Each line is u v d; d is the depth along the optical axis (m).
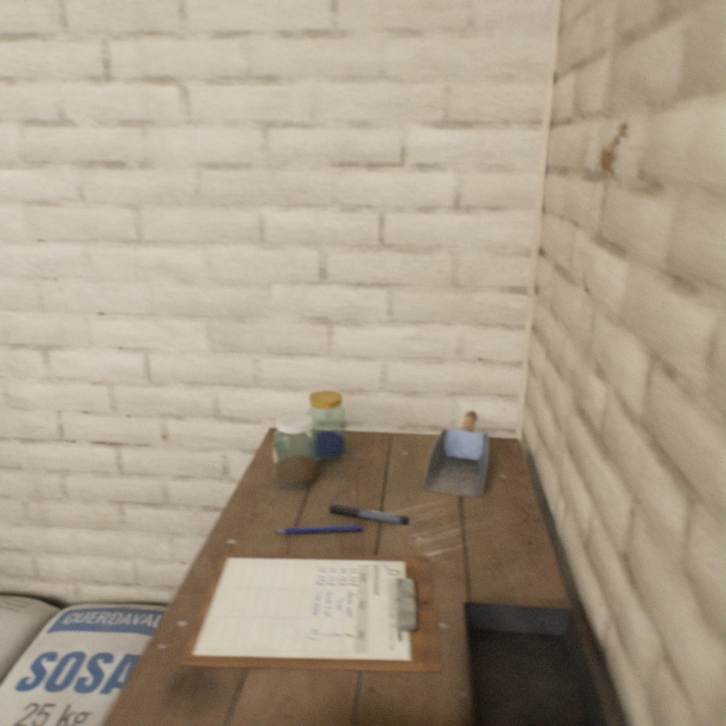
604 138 0.891
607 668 0.798
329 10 1.276
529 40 1.255
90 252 1.481
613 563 0.787
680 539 0.600
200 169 1.397
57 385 1.596
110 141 1.395
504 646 0.819
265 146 1.372
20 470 1.690
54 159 1.422
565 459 1.060
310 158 1.365
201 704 0.737
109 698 1.363
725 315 0.529
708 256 0.555
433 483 1.218
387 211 1.389
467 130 1.321
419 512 1.127
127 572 1.755
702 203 0.581
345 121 1.340
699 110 0.587
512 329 1.445
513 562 0.992
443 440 1.327
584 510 0.930
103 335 1.539
